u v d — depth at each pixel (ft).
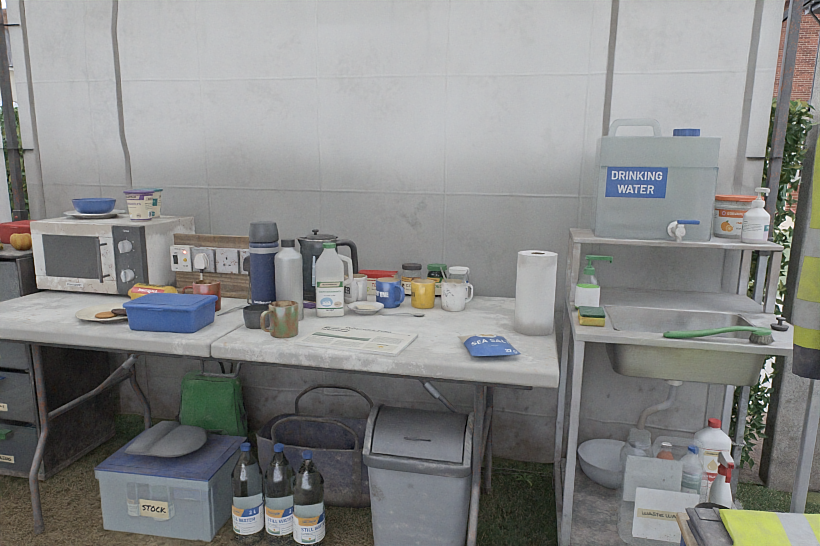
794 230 7.099
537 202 7.061
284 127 7.528
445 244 7.391
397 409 5.847
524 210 7.124
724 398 6.718
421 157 7.191
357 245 7.624
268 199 7.782
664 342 4.810
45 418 6.398
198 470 6.302
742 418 6.849
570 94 6.748
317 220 7.673
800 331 3.668
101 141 8.026
